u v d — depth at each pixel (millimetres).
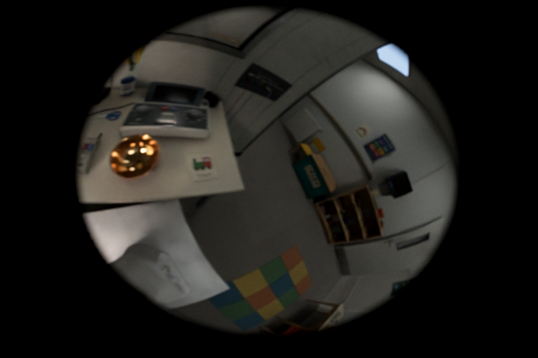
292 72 507
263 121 935
